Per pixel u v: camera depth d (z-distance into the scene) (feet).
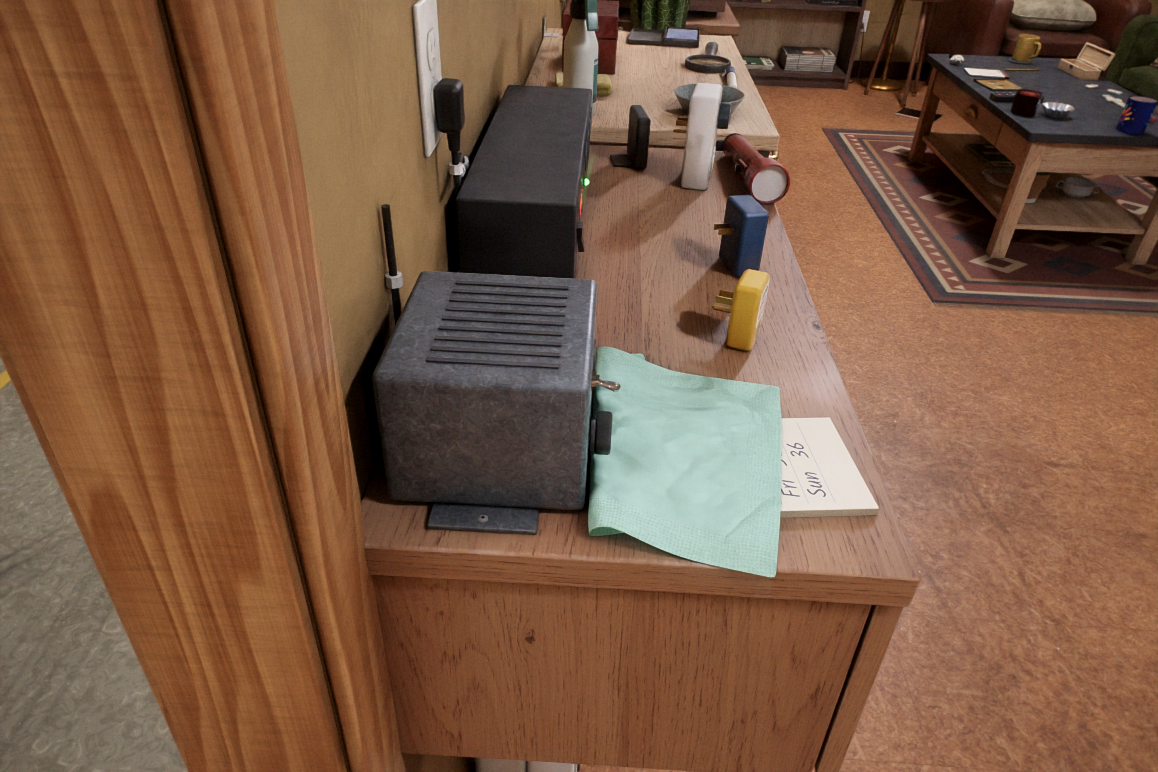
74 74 0.909
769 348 2.322
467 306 1.771
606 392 2.016
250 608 1.430
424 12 2.037
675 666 1.845
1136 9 13.026
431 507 1.740
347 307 1.597
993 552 5.575
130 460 1.240
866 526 1.737
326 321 1.346
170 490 1.273
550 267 2.553
